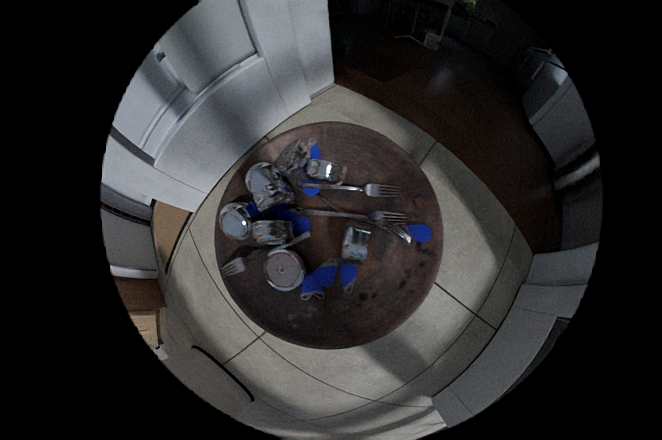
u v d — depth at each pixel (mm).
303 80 304
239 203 220
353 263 204
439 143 357
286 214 260
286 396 130
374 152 279
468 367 151
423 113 391
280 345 209
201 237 277
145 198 234
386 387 163
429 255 216
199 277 242
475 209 303
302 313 212
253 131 314
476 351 173
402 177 266
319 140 290
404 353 205
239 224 209
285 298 225
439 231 218
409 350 208
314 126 277
